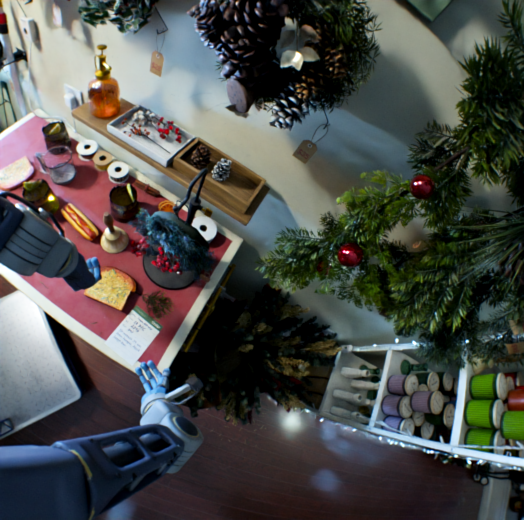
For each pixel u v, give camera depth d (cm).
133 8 29.5
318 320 116.9
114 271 60.5
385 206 42.2
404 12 22.4
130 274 63.7
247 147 54.5
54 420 86.5
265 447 123.4
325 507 118.6
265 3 20.9
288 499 114.0
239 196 56.3
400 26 24.2
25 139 61.2
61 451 12.7
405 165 41.7
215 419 120.0
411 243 56.0
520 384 55.2
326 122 42.1
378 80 32.0
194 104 49.5
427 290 40.7
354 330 109.9
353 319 101.3
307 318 120.3
